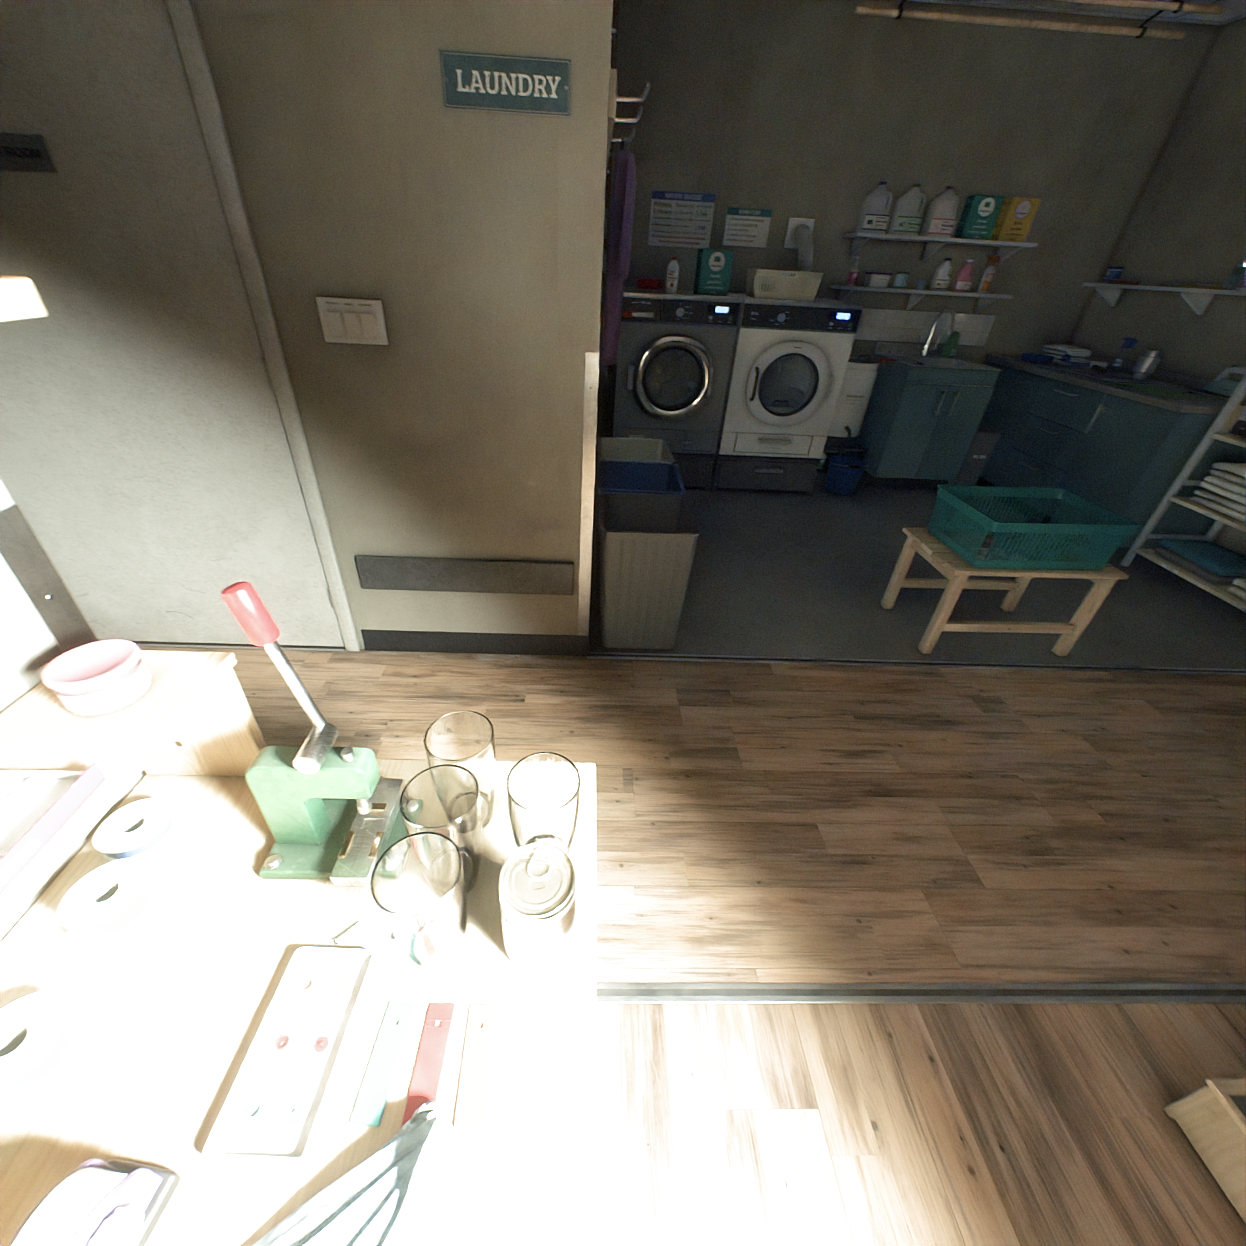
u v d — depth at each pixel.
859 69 3.171
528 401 1.641
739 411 3.518
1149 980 1.266
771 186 3.468
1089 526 2.004
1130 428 2.960
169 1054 0.468
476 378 1.602
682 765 1.738
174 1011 0.493
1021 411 3.710
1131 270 3.569
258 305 1.475
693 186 3.461
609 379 4.099
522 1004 0.511
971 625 2.242
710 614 2.491
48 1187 0.400
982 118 3.303
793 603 2.608
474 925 0.569
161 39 1.200
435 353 1.562
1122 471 2.997
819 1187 0.954
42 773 0.461
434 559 1.919
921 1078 1.091
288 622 2.081
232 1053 0.470
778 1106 1.044
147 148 1.302
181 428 1.669
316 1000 0.503
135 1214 0.356
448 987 0.520
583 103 1.270
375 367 1.580
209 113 1.257
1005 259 3.713
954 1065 1.111
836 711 1.985
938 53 3.140
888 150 3.379
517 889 0.498
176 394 1.614
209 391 1.611
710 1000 1.186
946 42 3.115
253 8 1.175
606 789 1.645
